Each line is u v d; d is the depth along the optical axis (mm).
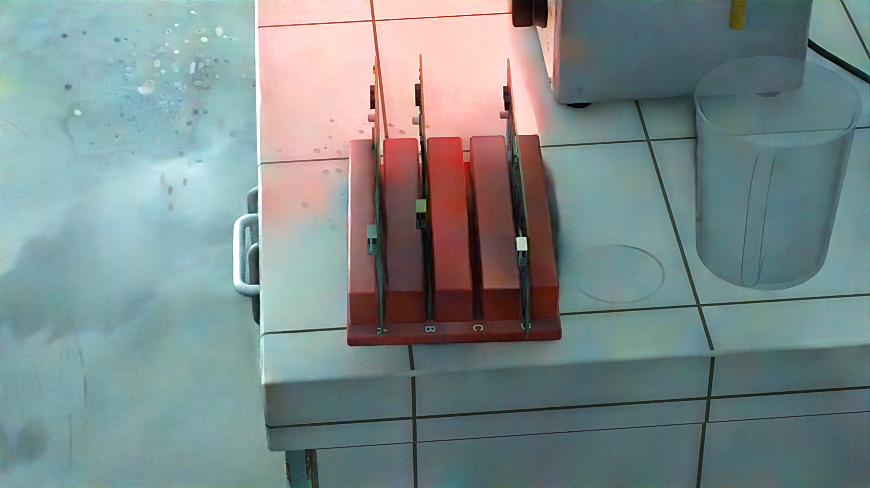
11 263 2711
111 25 3229
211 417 2448
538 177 1354
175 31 3210
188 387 2495
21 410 2464
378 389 1256
